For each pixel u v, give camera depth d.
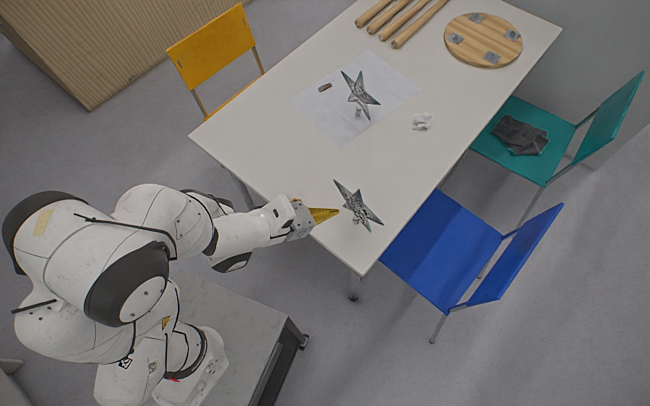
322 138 1.298
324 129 1.316
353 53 1.491
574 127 1.644
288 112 1.354
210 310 1.082
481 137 1.630
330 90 1.400
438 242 1.408
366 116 1.291
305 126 1.323
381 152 1.269
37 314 0.458
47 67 2.064
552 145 1.608
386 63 1.463
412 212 1.165
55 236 0.435
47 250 0.430
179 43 1.408
